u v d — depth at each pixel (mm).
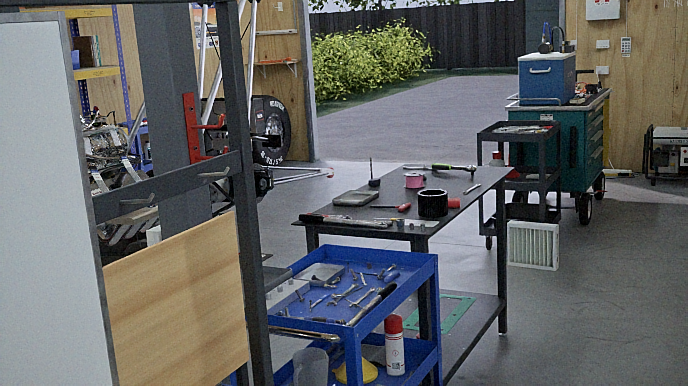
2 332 897
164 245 1374
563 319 4098
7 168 892
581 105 5448
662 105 7111
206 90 8190
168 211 1916
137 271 1314
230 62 1306
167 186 1171
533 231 4901
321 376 2640
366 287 2521
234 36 1300
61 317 976
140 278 1321
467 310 3751
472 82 17227
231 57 1303
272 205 7048
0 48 876
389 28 21608
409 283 2424
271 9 8809
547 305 4302
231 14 1289
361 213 3091
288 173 8458
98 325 1034
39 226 938
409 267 2689
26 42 907
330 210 3172
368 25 20919
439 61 21153
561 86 5548
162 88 1831
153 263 1349
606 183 7034
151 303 1350
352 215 3070
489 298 3885
